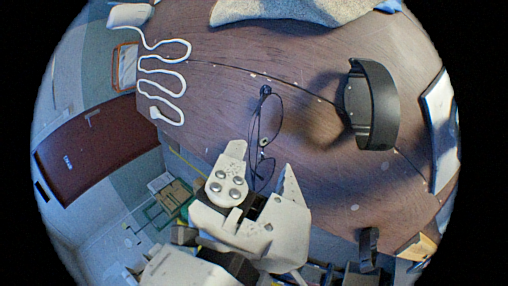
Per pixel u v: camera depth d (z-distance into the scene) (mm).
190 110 226
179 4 135
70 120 510
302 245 54
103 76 727
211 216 62
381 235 128
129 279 683
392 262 655
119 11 82
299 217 70
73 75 349
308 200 183
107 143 1160
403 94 66
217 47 153
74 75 362
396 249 105
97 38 385
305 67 119
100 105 848
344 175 142
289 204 77
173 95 227
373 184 122
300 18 86
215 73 173
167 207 1623
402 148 86
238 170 84
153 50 215
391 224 112
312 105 133
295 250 52
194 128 239
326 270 1194
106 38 489
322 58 105
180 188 1939
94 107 781
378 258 820
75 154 697
